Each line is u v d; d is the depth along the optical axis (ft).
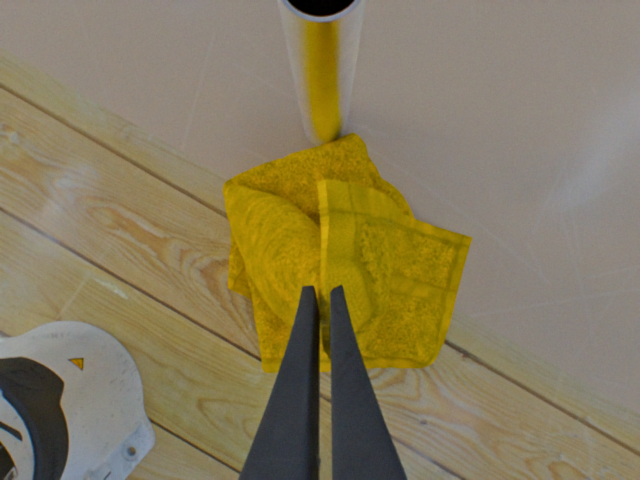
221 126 1.479
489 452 1.462
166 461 1.492
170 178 1.488
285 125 1.473
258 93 1.475
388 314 1.389
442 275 1.447
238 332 1.484
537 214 1.452
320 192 0.469
